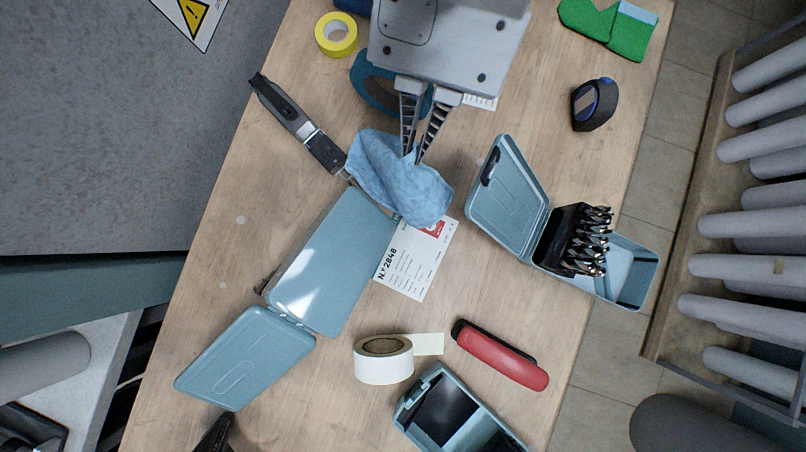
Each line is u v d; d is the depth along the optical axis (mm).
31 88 229
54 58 237
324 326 316
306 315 305
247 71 483
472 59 202
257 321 313
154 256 439
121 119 312
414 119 252
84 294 322
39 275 270
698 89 1371
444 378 425
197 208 481
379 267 439
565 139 453
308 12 466
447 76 214
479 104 456
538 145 452
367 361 349
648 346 1248
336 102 456
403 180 298
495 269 439
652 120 1360
